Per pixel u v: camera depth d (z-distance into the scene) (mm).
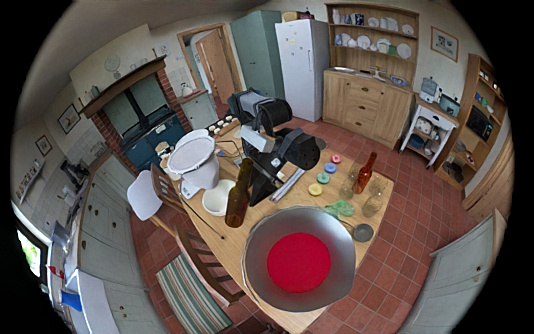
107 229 985
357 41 1324
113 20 423
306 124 2430
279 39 1691
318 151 295
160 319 697
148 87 1796
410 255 761
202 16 1654
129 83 1268
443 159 993
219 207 703
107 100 1133
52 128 627
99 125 1193
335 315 666
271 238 475
